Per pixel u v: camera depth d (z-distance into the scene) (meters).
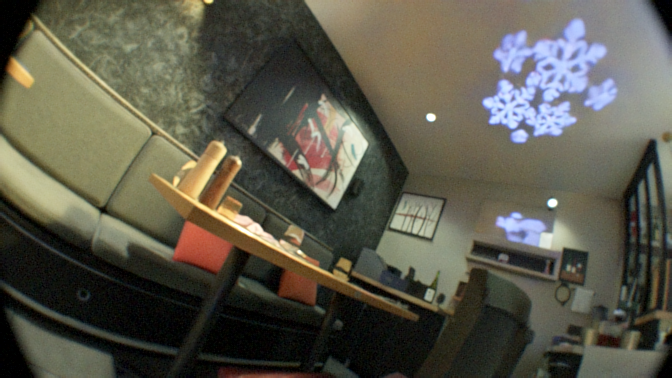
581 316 1.568
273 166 1.795
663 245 0.839
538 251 1.970
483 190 2.719
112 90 0.959
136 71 1.031
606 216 1.804
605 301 1.491
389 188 3.103
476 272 0.288
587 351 0.652
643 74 0.871
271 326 1.308
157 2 1.009
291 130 1.830
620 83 1.044
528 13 1.105
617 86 1.075
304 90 1.863
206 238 1.160
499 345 0.311
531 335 0.631
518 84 1.554
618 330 0.935
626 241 1.464
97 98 0.811
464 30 1.427
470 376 0.284
